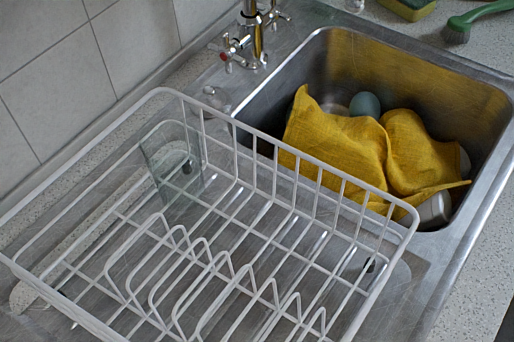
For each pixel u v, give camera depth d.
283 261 0.587
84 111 0.679
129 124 0.730
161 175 0.681
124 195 0.632
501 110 0.796
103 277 0.599
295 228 0.642
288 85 0.852
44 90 0.607
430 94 0.859
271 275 0.576
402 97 0.895
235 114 0.747
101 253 0.616
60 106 0.640
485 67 0.808
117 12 0.647
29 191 0.653
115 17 0.648
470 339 0.562
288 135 0.778
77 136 0.685
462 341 0.560
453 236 0.633
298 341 0.454
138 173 0.681
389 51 0.846
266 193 0.672
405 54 0.833
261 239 0.632
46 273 0.572
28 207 0.647
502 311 0.581
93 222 0.636
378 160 0.809
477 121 0.844
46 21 0.565
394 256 0.474
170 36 0.756
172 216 0.646
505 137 0.728
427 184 0.796
